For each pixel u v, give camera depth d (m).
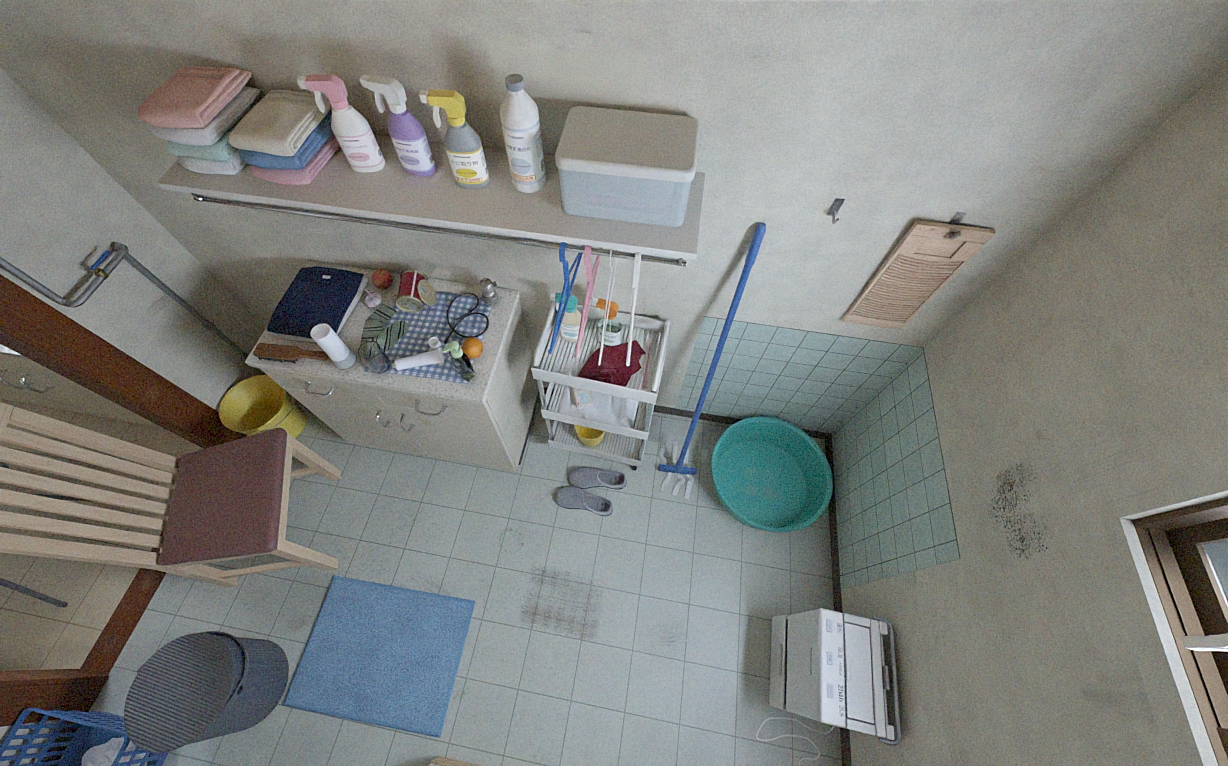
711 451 2.276
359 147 1.134
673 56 0.979
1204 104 0.858
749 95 1.018
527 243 1.182
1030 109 0.947
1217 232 0.807
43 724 1.617
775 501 2.156
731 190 1.223
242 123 1.102
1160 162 0.920
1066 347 1.062
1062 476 1.023
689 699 1.802
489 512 2.138
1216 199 0.816
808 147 1.092
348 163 1.211
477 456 2.051
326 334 1.430
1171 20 0.798
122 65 1.226
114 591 1.983
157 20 1.107
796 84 0.983
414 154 1.131
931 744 1.285
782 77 0.977
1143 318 0.906
